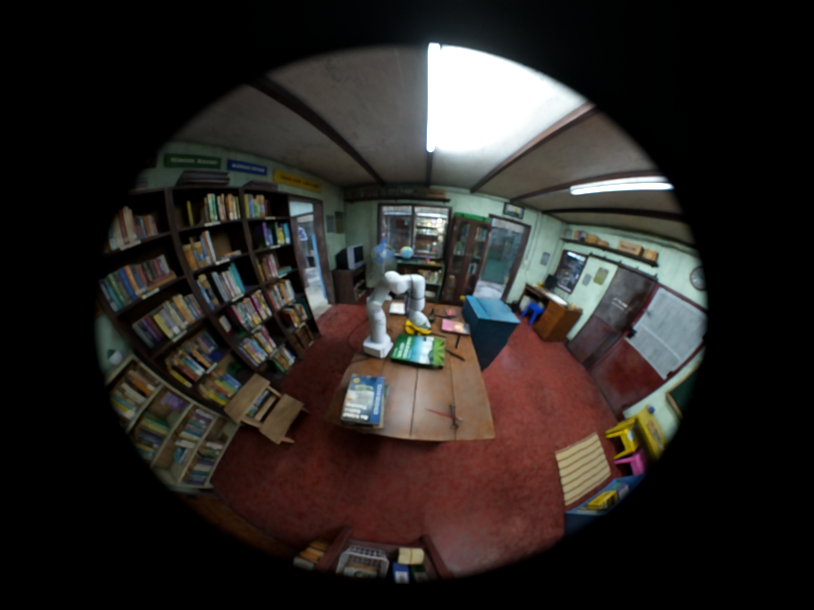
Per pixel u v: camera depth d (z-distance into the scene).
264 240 0.797
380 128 0.462
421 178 1.518
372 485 0.495
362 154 0.848
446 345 0.861
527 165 0.582
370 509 0.321
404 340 0.836
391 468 0.627
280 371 1.152
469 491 0.415
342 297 2.604
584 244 1.247
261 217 0.666
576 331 1.549
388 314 1.145
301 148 0.543
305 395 1.094
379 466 0.636
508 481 0.408
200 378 0.367
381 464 0.652
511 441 0.715
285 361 1.208
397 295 2.873
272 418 0.660
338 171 1.189
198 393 0.339
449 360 0.761
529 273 2.345
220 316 0.684
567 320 1.533
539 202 1.271
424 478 0.554
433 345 0.807
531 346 1.772
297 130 0.308
